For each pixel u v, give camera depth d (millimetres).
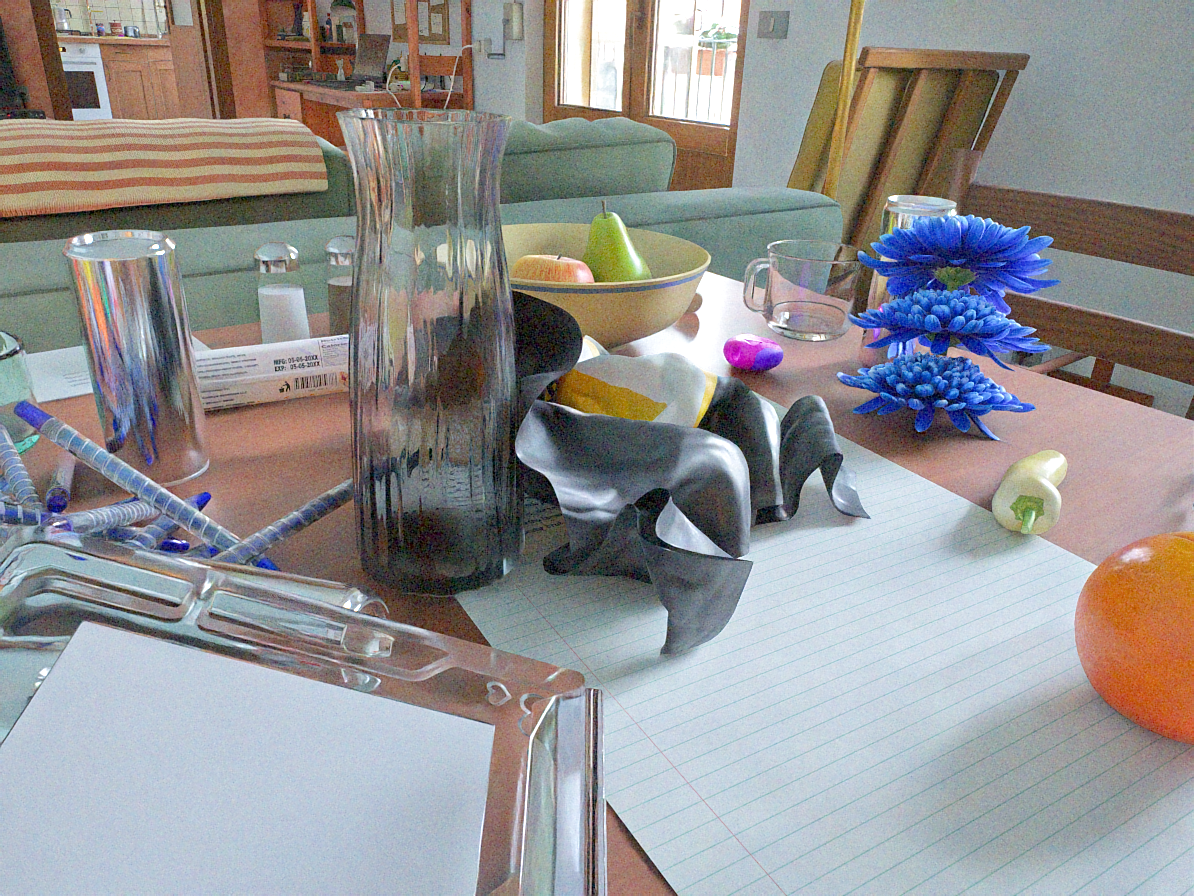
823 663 367
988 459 561
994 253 583
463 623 385
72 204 868
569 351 453
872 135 1889
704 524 413
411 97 3993
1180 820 297
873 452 565
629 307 654
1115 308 2075
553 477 376
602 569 401
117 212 916
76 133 884
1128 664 312
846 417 618
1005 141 2194
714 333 788
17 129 862
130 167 891
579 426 420
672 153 1334
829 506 494
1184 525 490
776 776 309
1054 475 498
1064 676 365
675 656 368
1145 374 2055
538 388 400
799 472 470
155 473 483
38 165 846
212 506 472
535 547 443
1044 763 319
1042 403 656
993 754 323
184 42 5672
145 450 476
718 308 864
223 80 5361
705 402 458
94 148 879
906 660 371
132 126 924
